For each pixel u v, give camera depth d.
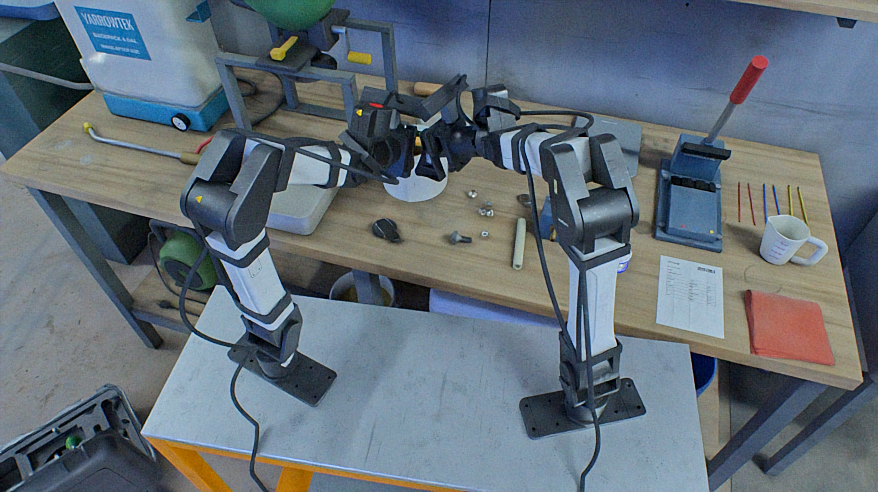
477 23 1.434
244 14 1.633
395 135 1.034
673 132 1.457
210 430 0.902
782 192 1.304
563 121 1.492
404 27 1.507
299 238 1.224
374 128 0.928
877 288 1.333
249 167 0.676
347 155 0.860
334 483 1.437
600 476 0.847
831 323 1.061
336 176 0.849
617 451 0.872
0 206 2.596
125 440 1.421
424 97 1.569
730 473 1.426
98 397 1.800
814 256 1.115
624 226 0.693
